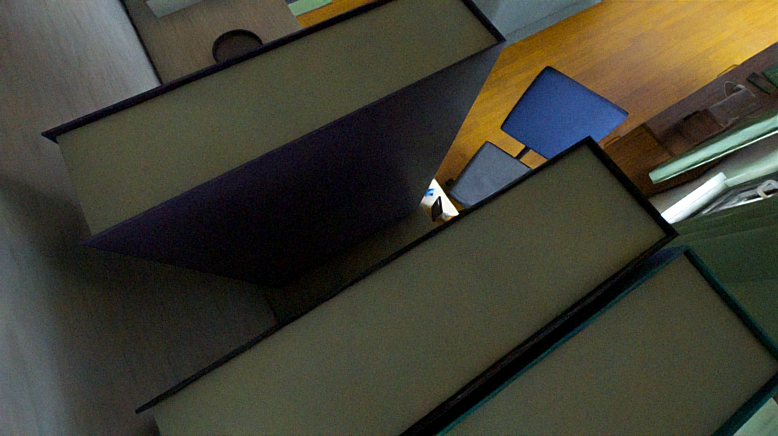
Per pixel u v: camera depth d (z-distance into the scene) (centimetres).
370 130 16.5
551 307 12.4
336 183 20.2
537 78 133.3
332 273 40.6
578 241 13.3
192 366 18.4
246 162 13.6
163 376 15.8
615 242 13.4
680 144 158.2
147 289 18.3
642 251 13.4
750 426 34.0
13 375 9.8
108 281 15.7
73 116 20.7
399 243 42.3
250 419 10.7
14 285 11.2
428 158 26.3
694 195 123.1
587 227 13.6
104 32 36.0
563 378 11.6
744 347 12.4
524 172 172.6
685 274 13.2
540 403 11.3
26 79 18.1
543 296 12.5
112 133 13.7
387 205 32.7
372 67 15.6
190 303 22.0
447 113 20.2
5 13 19.7
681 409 11.5
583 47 270.6
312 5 267.2
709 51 277.0
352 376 11.3
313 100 14.8
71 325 12.5
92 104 24.0
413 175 28.3
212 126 14.1
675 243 46.9
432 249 12.9
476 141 235.7
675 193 153.7
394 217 40.2
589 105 128.1
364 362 11.4
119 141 13.6
